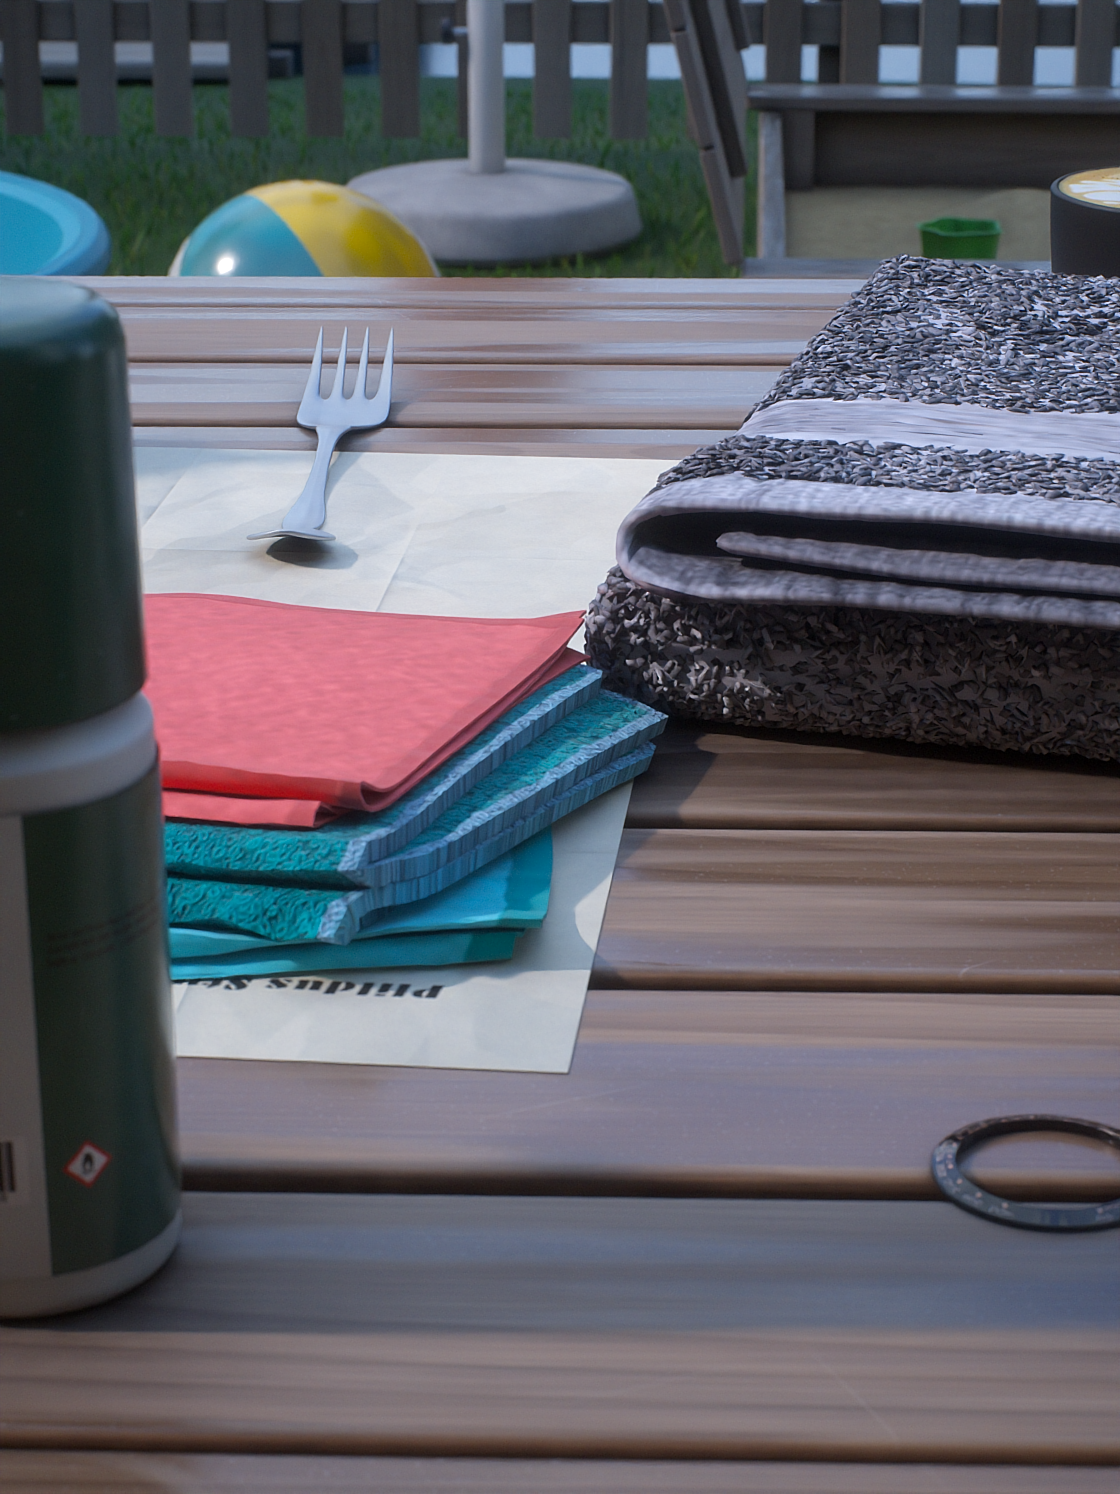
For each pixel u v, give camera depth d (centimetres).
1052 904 62.5
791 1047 56.7
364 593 80.8
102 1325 47.9
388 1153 53.0
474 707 66.1
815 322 108.3
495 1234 50.5
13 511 43.6
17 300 44.6
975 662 68.6
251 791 61.0
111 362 44.3
